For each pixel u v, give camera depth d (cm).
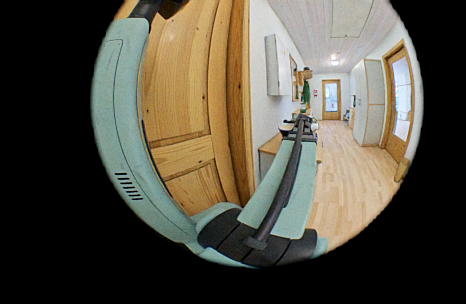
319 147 54.2
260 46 66.6
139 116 7.7
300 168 14.9
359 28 81.1
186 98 36.6
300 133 21.7
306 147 20.1
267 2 82.3
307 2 74.5
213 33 45.0
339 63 264.2
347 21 81.0
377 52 100.7
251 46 57.4
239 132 51.8
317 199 66.2
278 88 68.8
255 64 61.2
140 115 8.2
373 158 83.3
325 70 370.1
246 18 50.0
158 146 24.7
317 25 116.2
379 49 89.0
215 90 49.5
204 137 43.1
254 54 60.3
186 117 36.4
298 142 18.6
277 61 67.6
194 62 38.7
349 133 226.4
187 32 32.8
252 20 57.8
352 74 301.4
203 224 5.4
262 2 71.7
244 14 48.1
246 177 52.1
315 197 70.2
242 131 50.9
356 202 33.2
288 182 10.4
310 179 11.9
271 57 69.9
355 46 138.5
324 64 299.1
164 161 24.8
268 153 58.0
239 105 50.7
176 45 29.9
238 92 50.6
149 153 8.5
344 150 151.0
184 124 35.4
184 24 30.3
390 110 82.4
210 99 47.0
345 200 46.0
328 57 235.6
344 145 170.4
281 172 15.0
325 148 181.8
